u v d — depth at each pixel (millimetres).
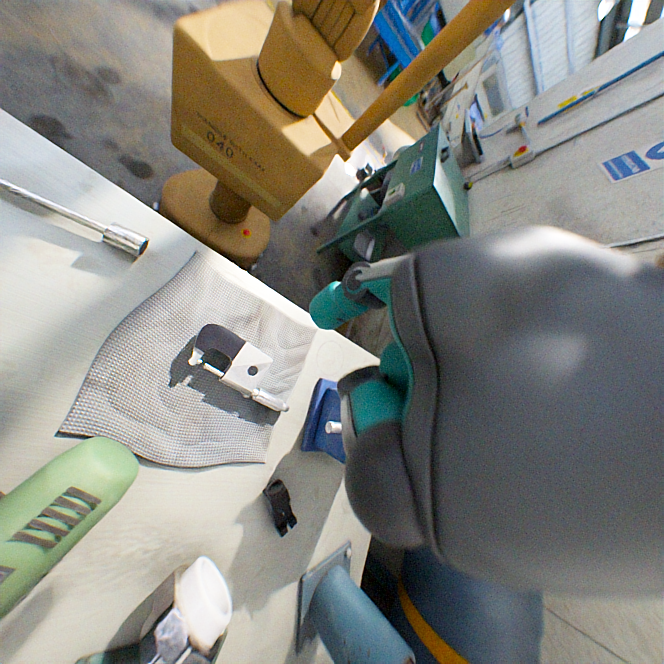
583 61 6999
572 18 6260
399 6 2193
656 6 4622
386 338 1300
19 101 587
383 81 2943
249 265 1030
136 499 166
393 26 2082
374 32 3054
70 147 673
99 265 171
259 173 494
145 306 192
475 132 1375
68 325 153
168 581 152
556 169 1000
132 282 188
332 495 321
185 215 736
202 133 422
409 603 350
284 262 1322
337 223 1715
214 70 311
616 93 943
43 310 144
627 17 5597
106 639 137
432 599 326
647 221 624
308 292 1427
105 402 163
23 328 136
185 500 192
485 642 269
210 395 225
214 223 811
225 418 232
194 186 766
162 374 196
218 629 141
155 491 177
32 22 613
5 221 134
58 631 122
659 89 789
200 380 220
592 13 6028
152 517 172
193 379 215
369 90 2537
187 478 196
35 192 146
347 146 521
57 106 652
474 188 1419
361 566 343
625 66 980
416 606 338
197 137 433
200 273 231
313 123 456
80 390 153
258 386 266
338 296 118
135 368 181
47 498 104
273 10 1497
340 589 259
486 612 283
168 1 948
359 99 2302
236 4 342
